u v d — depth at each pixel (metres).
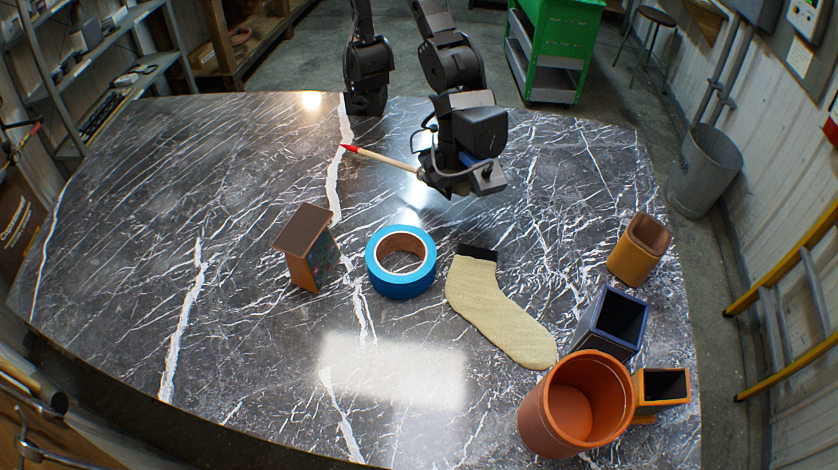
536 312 0.613
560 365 0.428
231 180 0.788
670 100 2.480
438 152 0.623
